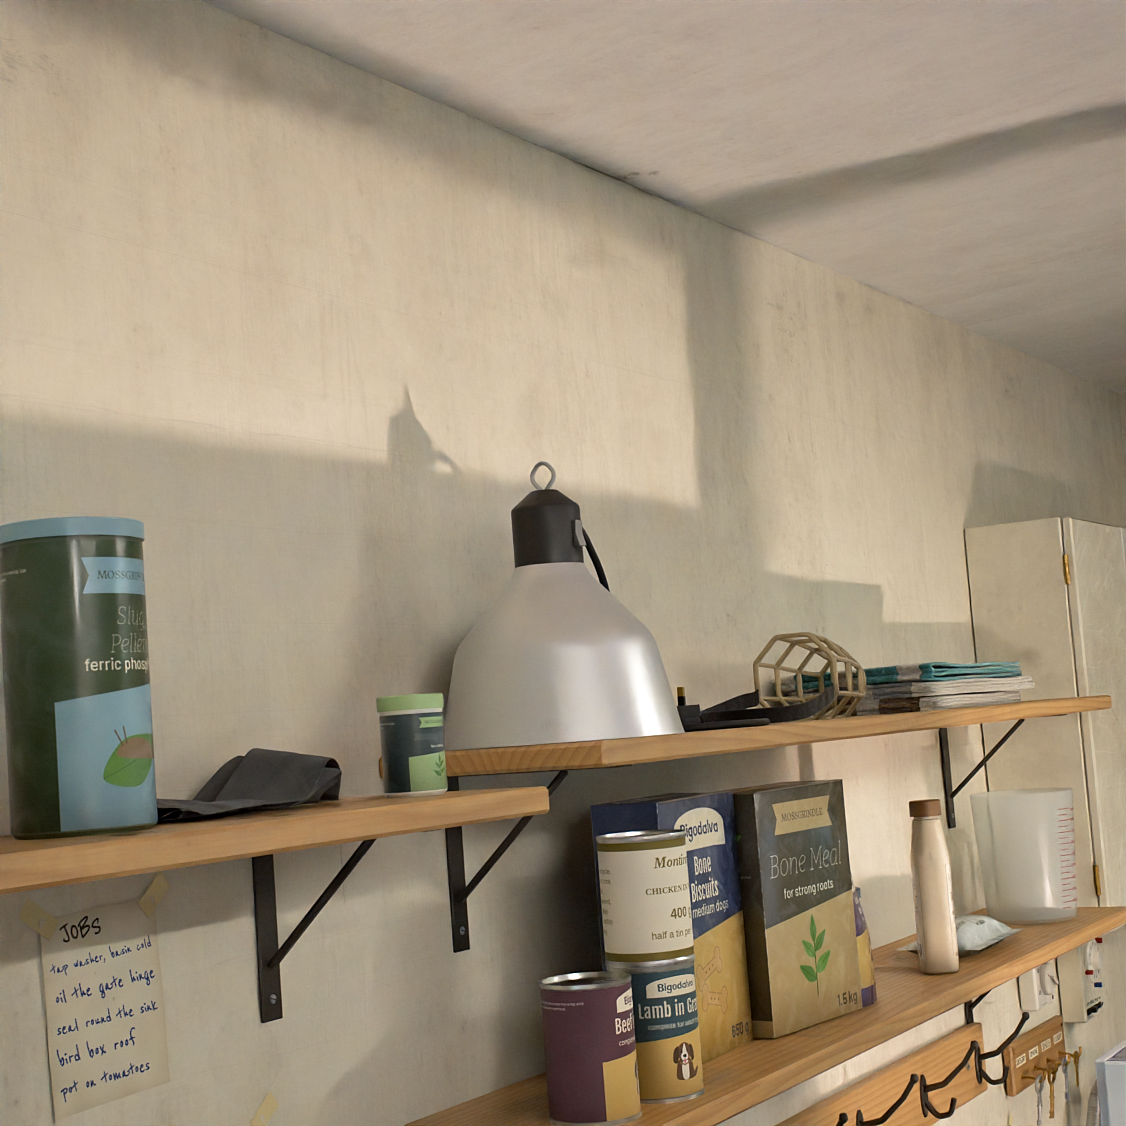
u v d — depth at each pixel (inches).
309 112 60.50
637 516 76.53
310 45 60.75
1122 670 113.42
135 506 51.72
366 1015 57.93
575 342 73.78
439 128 67.03
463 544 65.38
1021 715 89.19
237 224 56.80
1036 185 84.09
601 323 75.80
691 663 79.27
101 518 43.39
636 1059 57.67
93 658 42.95
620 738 59.24
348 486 60.14
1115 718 110.91
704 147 74.80
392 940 59.46
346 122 62.21
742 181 80.00
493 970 64.13
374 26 59.54
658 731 58.64
